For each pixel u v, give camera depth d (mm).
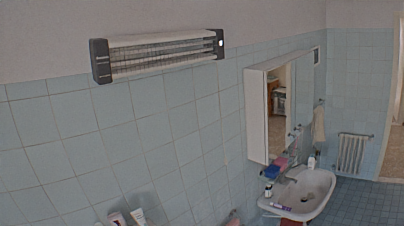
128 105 655
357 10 2257
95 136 531
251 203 1236
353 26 2292
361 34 2237
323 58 2369
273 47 1468
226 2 1104
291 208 1153
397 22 1989
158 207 669
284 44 1597
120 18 656
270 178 1229
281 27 1571
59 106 445
